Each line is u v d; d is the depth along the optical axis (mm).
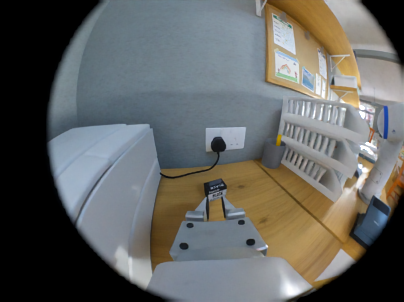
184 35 226
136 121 253
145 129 193
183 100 294
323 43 400
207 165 385
